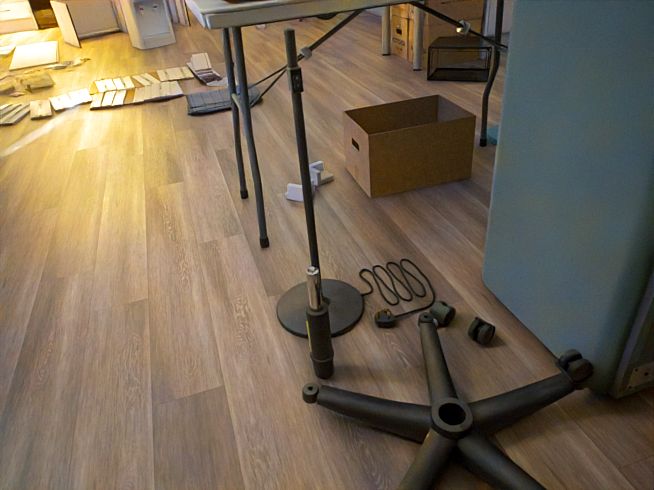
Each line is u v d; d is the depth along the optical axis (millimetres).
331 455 996
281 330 1311
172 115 2915
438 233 1636
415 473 883
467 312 1310
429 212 1753
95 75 3919
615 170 842
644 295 884
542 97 968
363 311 1347
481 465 894
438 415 976
